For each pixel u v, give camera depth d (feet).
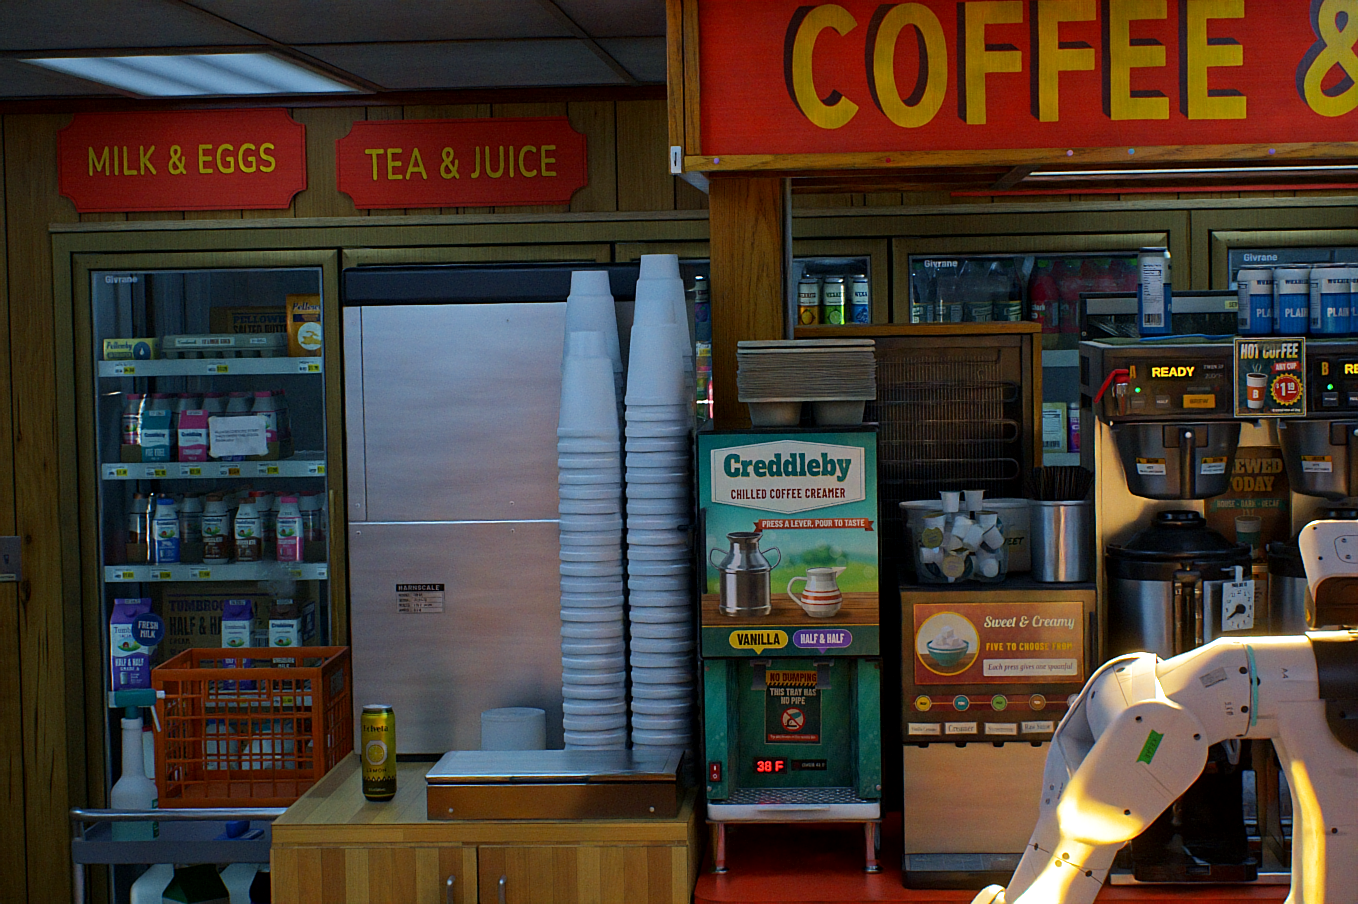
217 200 22.838
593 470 15.632
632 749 15.821
